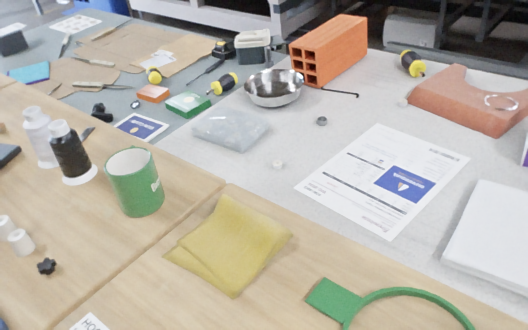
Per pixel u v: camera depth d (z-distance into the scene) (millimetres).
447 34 3349
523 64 2513
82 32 1922
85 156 873
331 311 585
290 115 1068
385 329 569
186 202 801
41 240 765
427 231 741
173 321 612
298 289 631
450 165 862
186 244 710
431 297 588
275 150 964
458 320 567
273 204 773
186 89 1405
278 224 707
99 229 771
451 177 836
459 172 846
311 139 981
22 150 998
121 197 755
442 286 610
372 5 3509
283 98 1068
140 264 698
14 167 948
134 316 625
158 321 614
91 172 891
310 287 631
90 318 629
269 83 1179
